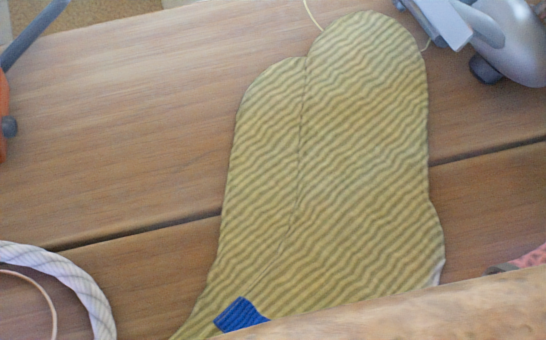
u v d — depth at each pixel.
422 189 0.511
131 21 0.580
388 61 0.550
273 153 0.526
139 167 0.533
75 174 0.532
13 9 1.653
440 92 0.547
